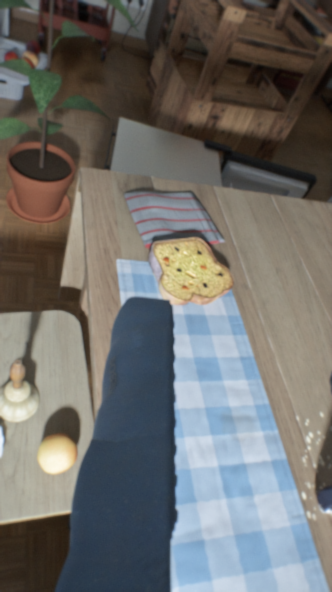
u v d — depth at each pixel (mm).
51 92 1176
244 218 814
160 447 99
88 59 2668
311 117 3180
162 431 103
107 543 81
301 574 443
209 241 727
